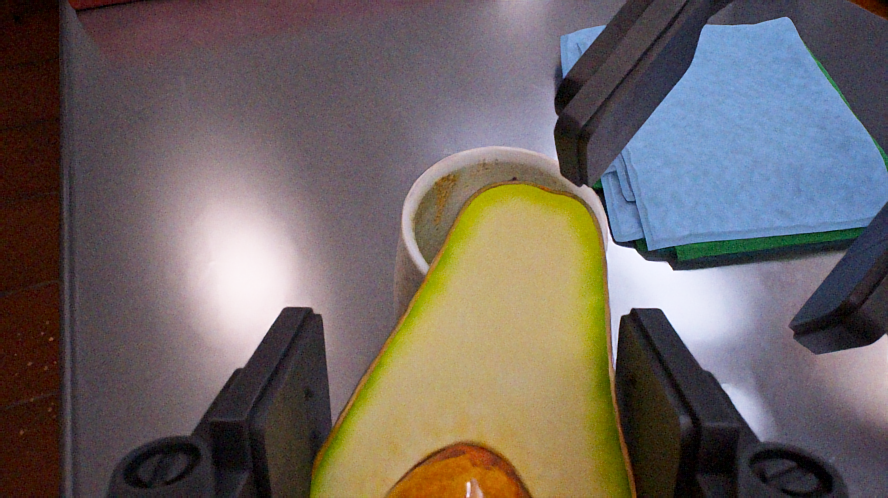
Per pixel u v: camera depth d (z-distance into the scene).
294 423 0.103
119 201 0.320
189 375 0.264
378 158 0.345
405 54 0.403
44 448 1.064
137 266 0.296
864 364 0.278
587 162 0.125
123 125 0.354
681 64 0.135
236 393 0.092
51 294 1.248
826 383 0.272
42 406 1.108
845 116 0.335
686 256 0.303
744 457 0.081
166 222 0.313
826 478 0.078
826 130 0.334
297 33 0.413
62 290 0.290
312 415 0.115
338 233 0.312
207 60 0.392
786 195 0.317
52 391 1.125
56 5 1.846
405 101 0.375
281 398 0.096
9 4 1.841
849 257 0.120
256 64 0.391
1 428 1.082
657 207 0.313
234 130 0.355
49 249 1.314
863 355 0.281
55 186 1.420
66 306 0.284
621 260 0.308
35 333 1.194
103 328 0.276
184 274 0.295
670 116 0.341
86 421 0.250
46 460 1.052
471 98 0.379
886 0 0.140
